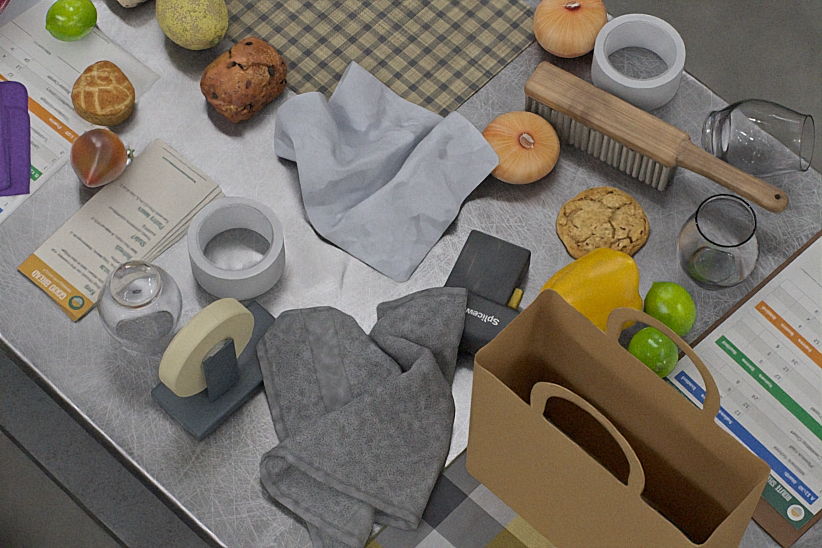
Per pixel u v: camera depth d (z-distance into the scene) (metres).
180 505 2.087
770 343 2.171
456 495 2.093
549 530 2.049
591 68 2.331
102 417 2.131
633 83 2.270
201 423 2.109
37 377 2.157
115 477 2.743
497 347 1.914
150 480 2.101
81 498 2.729
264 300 2.196
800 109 3.319
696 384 2.148
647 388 1.906
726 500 1.949
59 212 2.244
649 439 1.984
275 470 2.078
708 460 1.917
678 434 1.926
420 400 2.091
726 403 2.138
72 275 2.202
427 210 2.224
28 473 3.013
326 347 2.143
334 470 2.078
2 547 2.958
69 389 2.145
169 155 2.273
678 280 2.211
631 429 1.999
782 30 3.392
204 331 2.014
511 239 2.232
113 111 2.271
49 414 2.785
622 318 1.843
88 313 2.187
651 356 2.113
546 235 2.235
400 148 2.246
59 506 2.989
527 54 2.344
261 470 2.083
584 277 2.125
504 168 2.225
